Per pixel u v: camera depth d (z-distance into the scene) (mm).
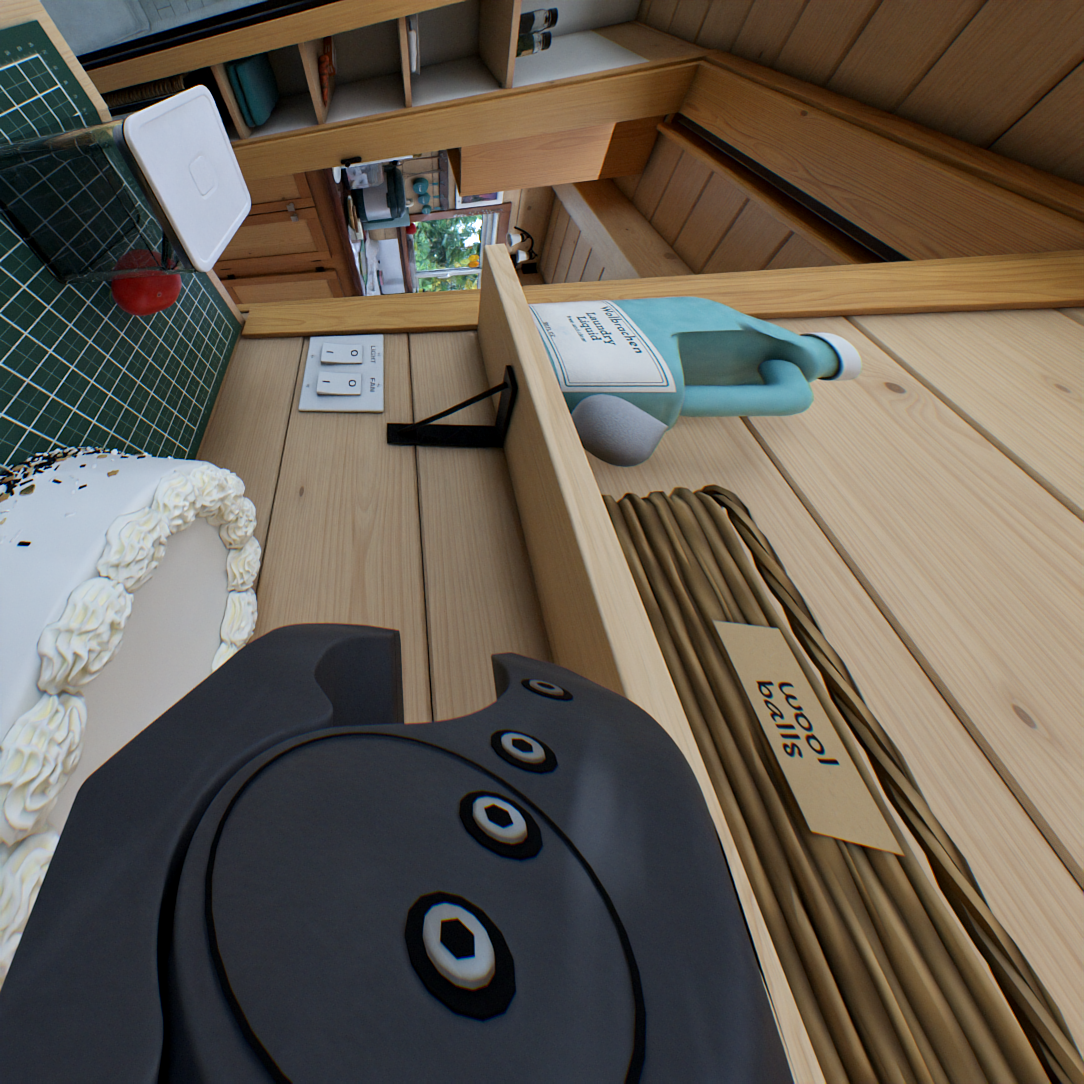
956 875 130
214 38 995
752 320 315
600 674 187
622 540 220
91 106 345
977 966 121
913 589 262
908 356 364
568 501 215
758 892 141
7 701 141
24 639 154
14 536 192
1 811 127
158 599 214
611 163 1243
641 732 54
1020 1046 112
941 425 321
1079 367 328
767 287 435
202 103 290
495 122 1052
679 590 197
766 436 344
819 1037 123
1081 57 437
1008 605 248
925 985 121
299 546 368
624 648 171
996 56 496
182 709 53
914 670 239
